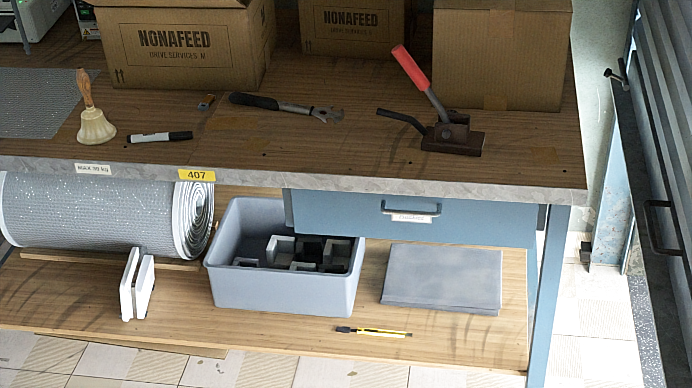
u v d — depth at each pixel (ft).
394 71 6.341
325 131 5.711
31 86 6.390
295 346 6.724
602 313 7.858
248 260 7.222
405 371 7.397
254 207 7.558
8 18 6.745
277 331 6.864
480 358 6.543
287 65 6.488
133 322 7.015
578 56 7.189
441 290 6.978
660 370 7.286
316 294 6.824
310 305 6.912
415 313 6.962
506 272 7.314
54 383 7.454
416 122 5.465
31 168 5.675
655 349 7.479
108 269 7.563
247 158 5.490
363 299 7.120
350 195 5.449
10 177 7.268
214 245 7.005
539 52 5.517
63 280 7.470
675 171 5.139
